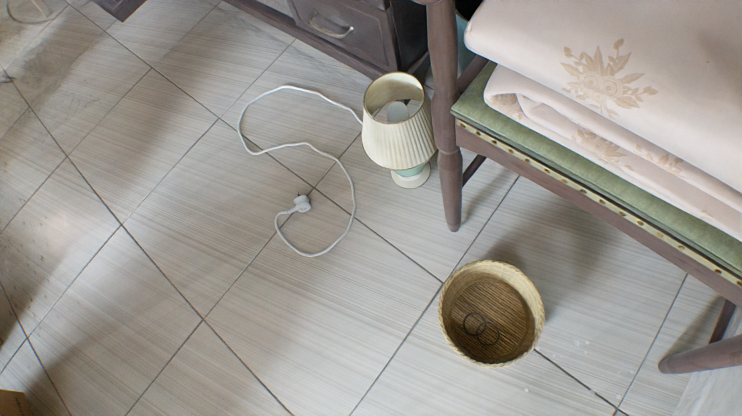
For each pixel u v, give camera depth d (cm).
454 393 80.2
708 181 37.5
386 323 88.4
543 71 38.9
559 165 47.7
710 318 76.3
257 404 86.1
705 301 77.8
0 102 152.1
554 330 81.6
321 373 86.5
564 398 76.0
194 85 130.8
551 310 83.3
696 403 64.6
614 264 84.6
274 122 117.9
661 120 33.7
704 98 32.5
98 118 133.8
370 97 83.9
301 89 120.5
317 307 92.7
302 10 109.1
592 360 77.8
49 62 155.4
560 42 37.9
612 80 35.6
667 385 73.1
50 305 106.3
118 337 98.5
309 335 90.4
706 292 78.5
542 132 47.2
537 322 77.6
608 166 44.1
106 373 95.0
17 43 168.9
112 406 91.3
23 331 104.4
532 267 87.7
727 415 54.8
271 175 110.3
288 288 95.9
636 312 79.8
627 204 44.2
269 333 92.2
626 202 44.3
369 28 94.6
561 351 79.7
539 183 53.1
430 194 99.3
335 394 84.2
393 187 102.0
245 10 132.5
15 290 110.8
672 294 79.7
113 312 101.7
